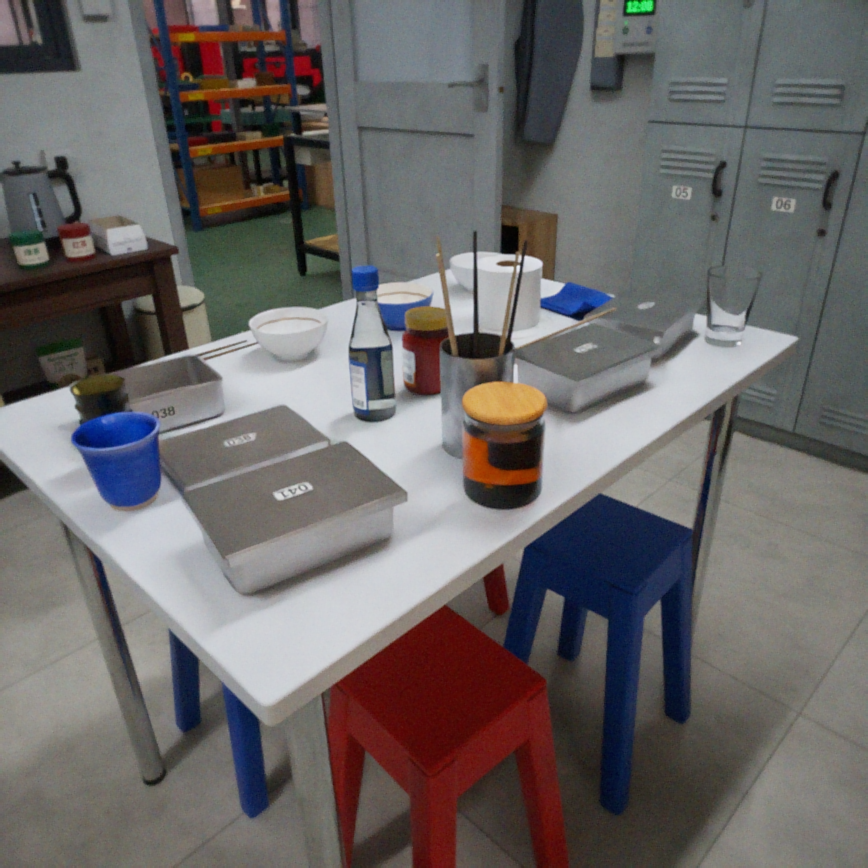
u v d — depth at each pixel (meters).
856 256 1.940
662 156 2.213
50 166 2.344
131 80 2.468
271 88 5.287
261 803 1.240
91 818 1.245
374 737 0.897
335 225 5.288
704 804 1.240
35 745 1.379
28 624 1.672
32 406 0.994
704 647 1.557
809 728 1.369
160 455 0.842
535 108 2.830
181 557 0.690
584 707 1.425
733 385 1.003
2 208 2.317
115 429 0.777
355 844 1.193
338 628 0.601
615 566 1.115
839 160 1.889
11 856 1.189
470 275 1.339
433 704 0.892
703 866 1.147
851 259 1.951
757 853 1.163
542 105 2.828
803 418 2.195
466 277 1.346
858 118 1.827
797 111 1.917
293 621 0.610
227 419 0.944
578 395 0.917
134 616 1.687
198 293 2.649
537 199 3.147
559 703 1.436
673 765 1.307
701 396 0.969
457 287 1.426
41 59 2.298
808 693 1.442
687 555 1.199
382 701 0.898
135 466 0.732
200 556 0.691
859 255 1.934
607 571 1.105
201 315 2.648
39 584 1.797
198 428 0.924
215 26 4.959
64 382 2.336
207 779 1.306
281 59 10.655
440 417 0.934
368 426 0.917
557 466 0.820
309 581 0.655
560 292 1.350
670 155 2.196
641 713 1.409
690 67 2.067
